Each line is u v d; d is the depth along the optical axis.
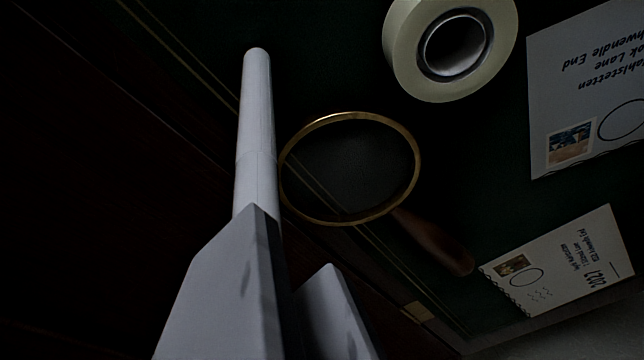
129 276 0.268
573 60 0.189
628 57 0.192
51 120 0.176
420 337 0.413
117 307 0.294
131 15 0.149
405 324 0.384
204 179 0.214
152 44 0.158
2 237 0.225
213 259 0.071
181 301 0.068
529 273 0.340
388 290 0.332
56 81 0.164
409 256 0.297
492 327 0.421
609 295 0.407
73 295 0.275
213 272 0.066
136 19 0.151
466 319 0.396
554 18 0.174
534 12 0.170
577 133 0.225
